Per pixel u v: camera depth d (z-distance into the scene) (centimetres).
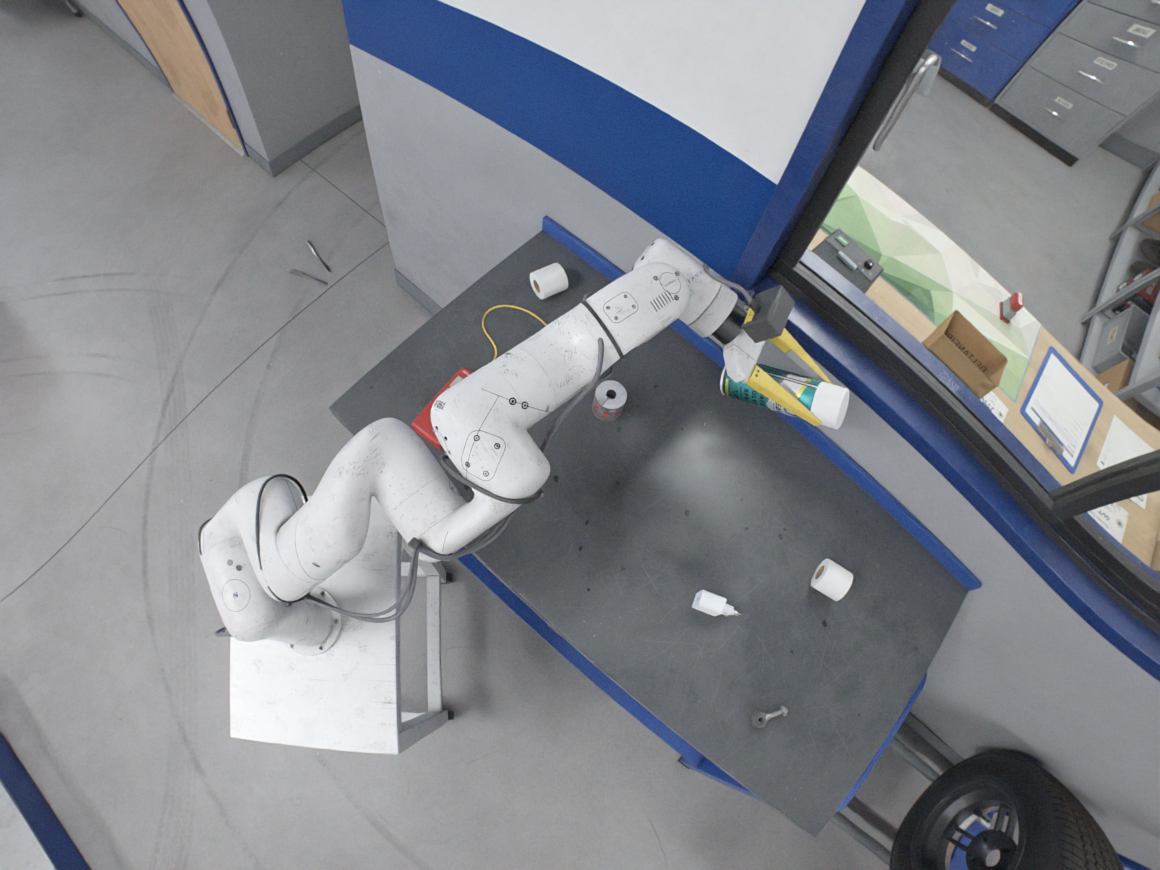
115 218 228.1
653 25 71.9
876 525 110.7
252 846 145.5
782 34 60.4
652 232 107.3
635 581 103.0
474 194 139.8
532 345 67.2
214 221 230.1
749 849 159.9
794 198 78.2
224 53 178.9
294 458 194.8
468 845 154.7
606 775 167.2
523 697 174.3
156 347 205.0
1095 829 109.7
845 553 108.0
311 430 199.1
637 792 165.7
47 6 283.7
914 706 165.5
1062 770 125.5
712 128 80.2
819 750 93.8
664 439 113.2
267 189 238.5
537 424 112.0
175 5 176.2
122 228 226.1
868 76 57.4
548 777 165.6
